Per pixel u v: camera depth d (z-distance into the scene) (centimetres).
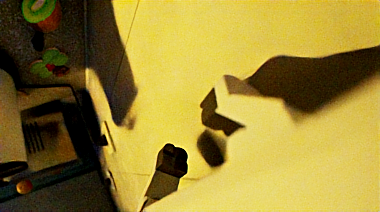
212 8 6.2
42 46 24.8
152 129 16.1
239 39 5.7
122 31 14.8
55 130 53.0
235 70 6.3
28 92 39.8
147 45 11.8
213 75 7.4
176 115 11.4
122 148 31.4
